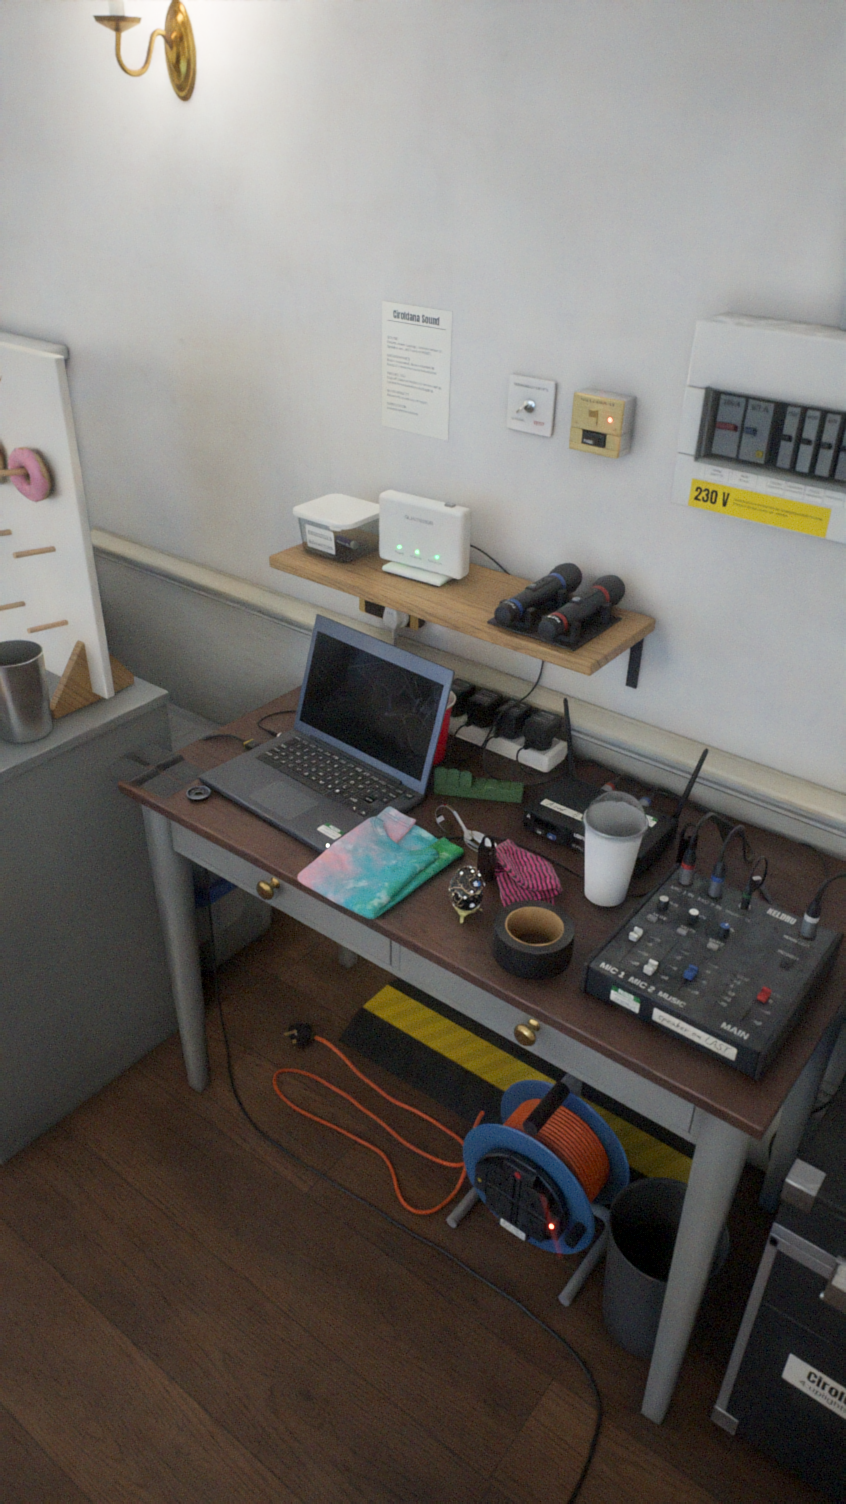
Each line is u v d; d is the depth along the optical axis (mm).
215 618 2450
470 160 1609
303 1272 1865
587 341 1613
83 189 2139
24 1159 2048
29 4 2024
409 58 1602
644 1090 1375
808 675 1617
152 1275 1854
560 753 1875
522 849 1626
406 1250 1905
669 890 1511
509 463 1788
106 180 2090
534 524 1808
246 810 1740
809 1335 1437
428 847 1649
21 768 1745
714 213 1427
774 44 1305
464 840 1685
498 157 1580
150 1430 1640
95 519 2578
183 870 1903
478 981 1428
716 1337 1785
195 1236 1919
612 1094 1419
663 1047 1326
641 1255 1860
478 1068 2215
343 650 1842
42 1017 1990
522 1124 1746
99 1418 1653
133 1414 1659
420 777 1764
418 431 1876
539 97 1507
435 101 1604
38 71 2081
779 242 1393
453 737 1881
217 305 2046
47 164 2173
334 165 1758
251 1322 1787
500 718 1883
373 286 1809
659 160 1443
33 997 1954
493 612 1707
